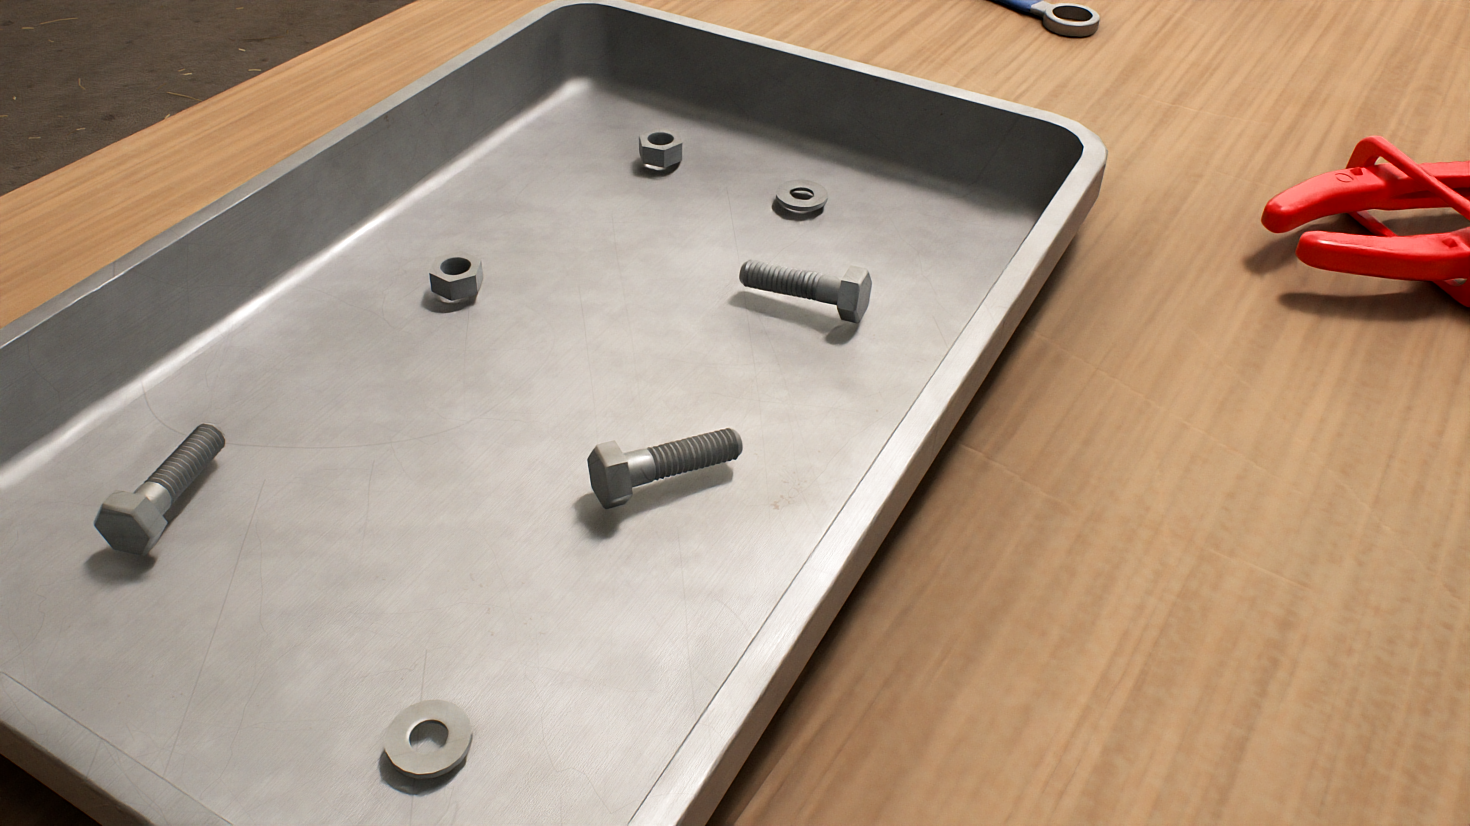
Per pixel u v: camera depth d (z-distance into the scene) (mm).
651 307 358
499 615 271
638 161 422
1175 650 267
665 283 368
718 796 217
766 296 363
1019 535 293
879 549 289
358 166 381
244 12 2521
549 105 451
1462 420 326
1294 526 296
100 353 318
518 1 526
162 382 330
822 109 424
